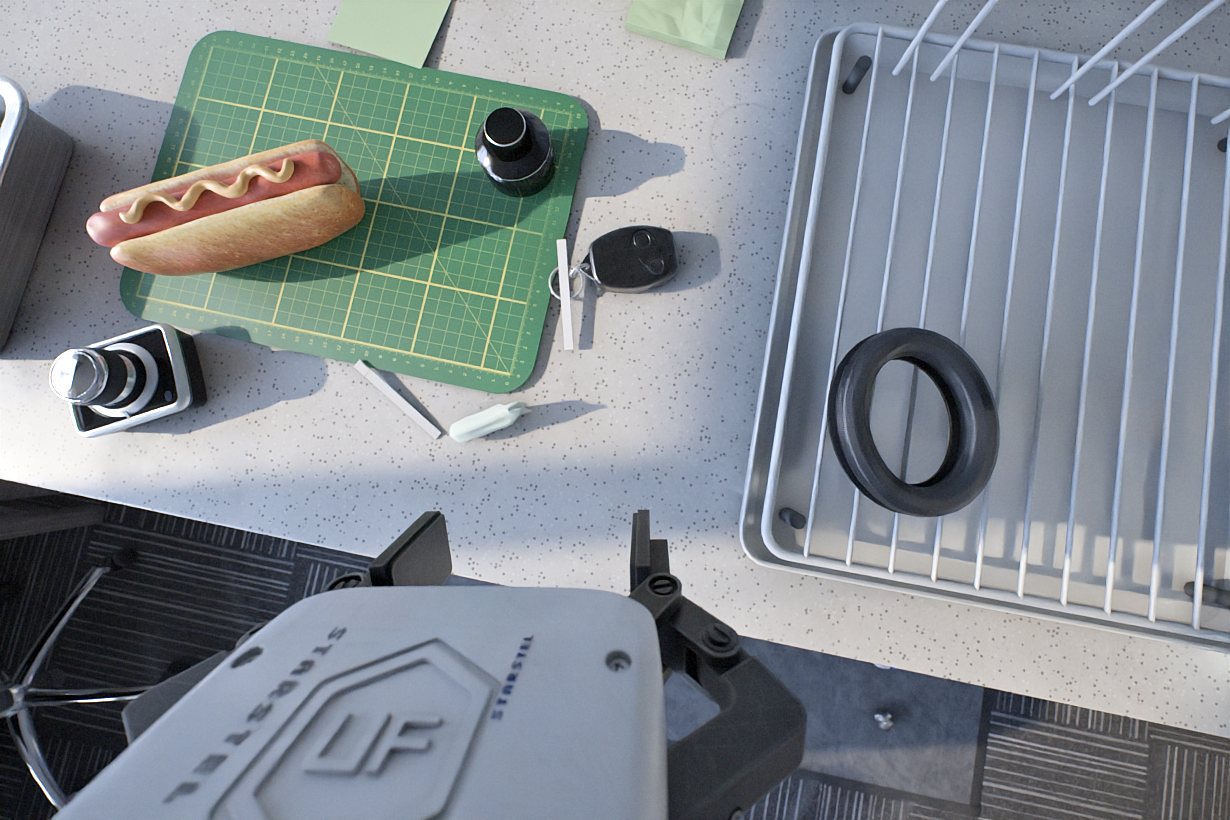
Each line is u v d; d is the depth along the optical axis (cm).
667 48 29.4
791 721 9.3
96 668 115.2
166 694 10.4
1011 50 25.9
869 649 26.1
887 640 26.1
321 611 10.1
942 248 27.6
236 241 24.7
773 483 23.9
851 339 27.2
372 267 28.1
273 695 7.9
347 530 27.1
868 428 22.4
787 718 9.3
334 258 28.2
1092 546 26.0
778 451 24.1
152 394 26.1
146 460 27.7
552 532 26.9
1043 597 25.7
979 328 27.1
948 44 26.1
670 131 28.9
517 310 27.7
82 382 23.9
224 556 117.1
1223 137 27.9
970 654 25.9
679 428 27.3
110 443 27.8
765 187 28.5
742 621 26.3
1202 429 26.4
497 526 27.0
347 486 27.3
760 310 27.8
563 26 29.6
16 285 28.1
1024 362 26.9
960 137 28.1
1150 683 25.7
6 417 28.0
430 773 6.5
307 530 27.1
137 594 116.6
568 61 29.4
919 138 28.2
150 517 118.2
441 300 27.9
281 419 27.7
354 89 29.1
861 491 23.6
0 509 107.6
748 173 28.6
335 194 24.4
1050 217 27.6
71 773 113.2
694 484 27.0
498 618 9.6
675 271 26.9
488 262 28.0
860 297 27.4
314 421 27.7
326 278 28.1
